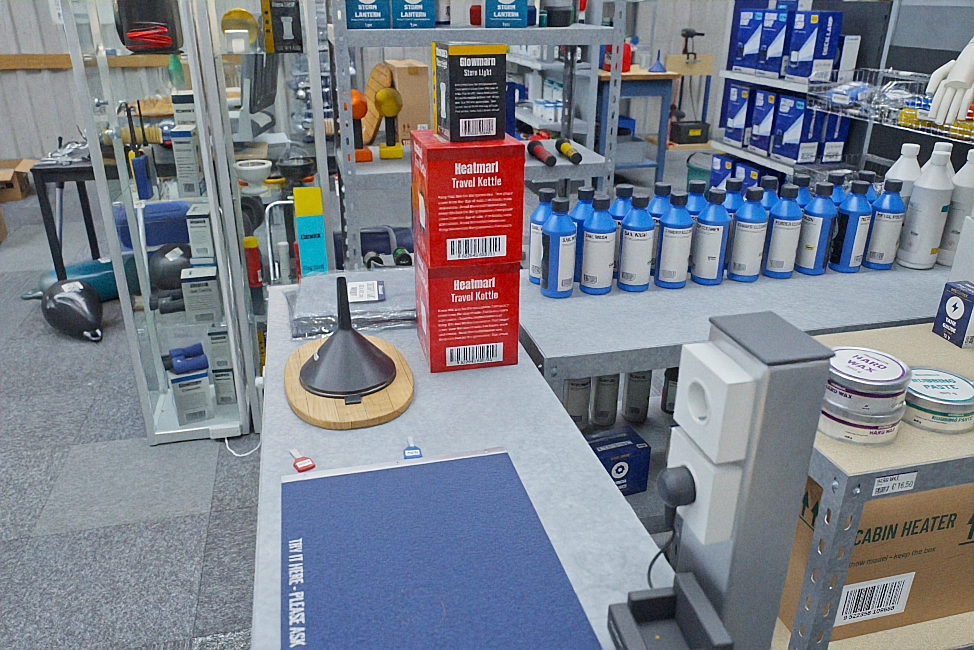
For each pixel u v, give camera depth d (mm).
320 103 2300
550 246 1504
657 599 722
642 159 6068
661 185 1607
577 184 5908
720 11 7820
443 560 824
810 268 1673
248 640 1831
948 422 1068
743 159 4737
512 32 2273
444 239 1153
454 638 725
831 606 1074
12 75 6520
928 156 3276
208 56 2175
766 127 4397
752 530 729
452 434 1067
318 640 722
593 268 1539
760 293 1577
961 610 1257
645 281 1574
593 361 1319
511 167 1135
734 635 784
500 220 1164
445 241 1154
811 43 3955
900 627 1235
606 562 828
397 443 1045
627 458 1514
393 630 733
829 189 1616
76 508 2295
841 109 3246
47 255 4490
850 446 1044
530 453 1024
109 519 2248
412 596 775
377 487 945
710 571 785
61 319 3333
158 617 1897
